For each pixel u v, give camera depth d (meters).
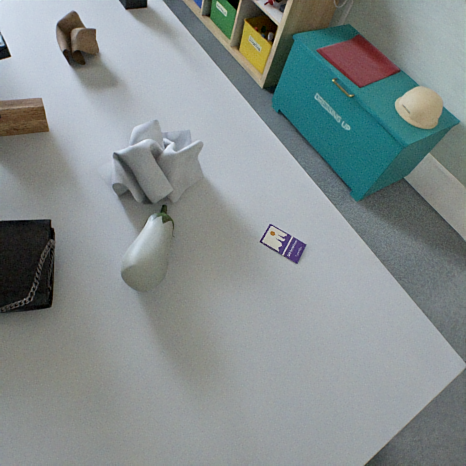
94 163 0.777
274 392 0.611
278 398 0.607
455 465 1.379
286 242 0.774
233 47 2.448
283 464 0.559
